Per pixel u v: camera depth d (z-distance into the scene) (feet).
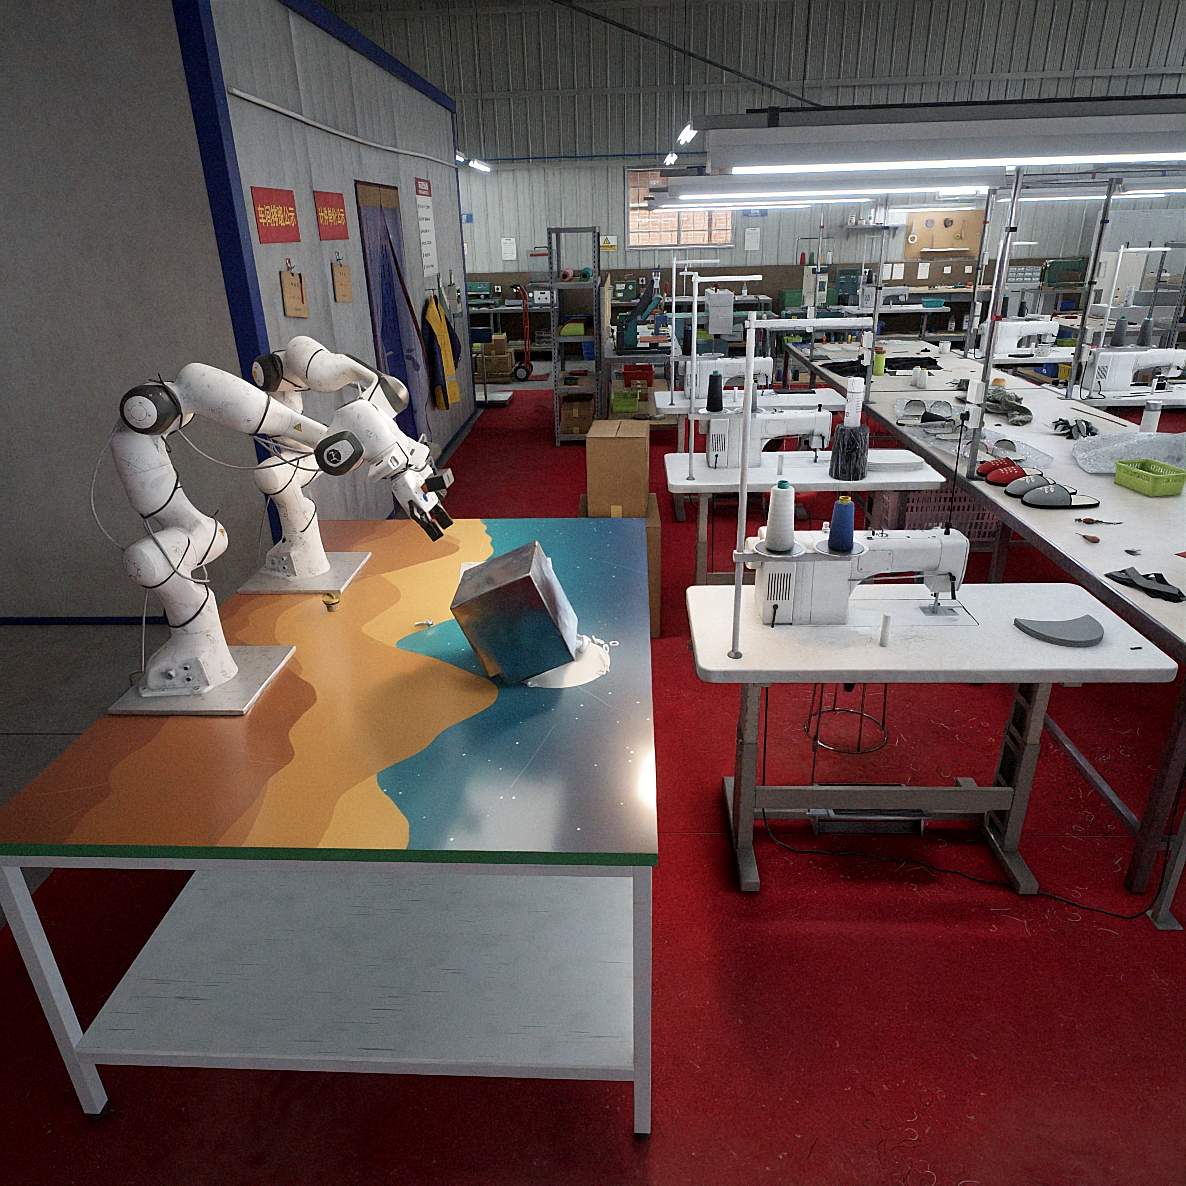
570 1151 5.867
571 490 20.535
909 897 7.969
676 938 7.588
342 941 6.683
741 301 38.549
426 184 22.338
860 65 37.117
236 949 6.637
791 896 8.021
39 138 11.176
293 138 13.460
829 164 5.123
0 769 10.316
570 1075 5.698
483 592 6.326
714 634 7.625
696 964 7.316
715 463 12.696
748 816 8.249
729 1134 5.946
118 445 6.008
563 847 4.916
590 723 6.132
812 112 5.158
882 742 10.333
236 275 11.754
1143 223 37.490
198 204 11.417
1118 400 16.627
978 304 21.048
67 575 13.777
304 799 5.399
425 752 5.848
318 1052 5.783
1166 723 10.548
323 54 14.822
